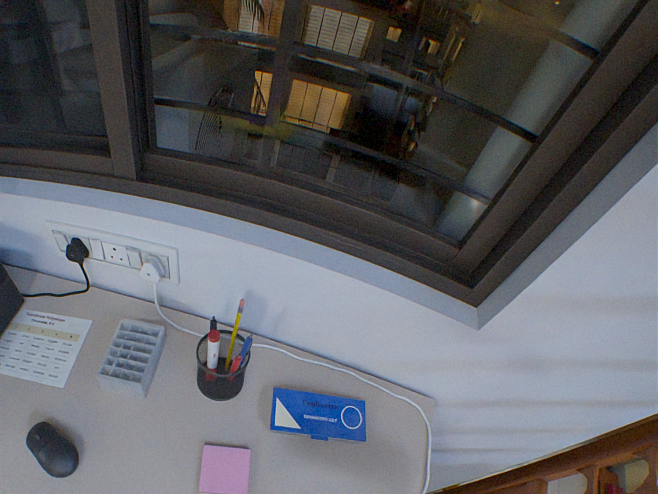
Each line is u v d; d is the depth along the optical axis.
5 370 0.589
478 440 0.739
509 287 0.404
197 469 0.555
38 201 0.506
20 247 0.638
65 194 0.507
